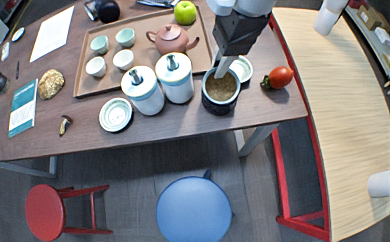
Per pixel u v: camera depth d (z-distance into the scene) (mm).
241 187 1098
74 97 551
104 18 612
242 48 307
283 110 467
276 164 1007
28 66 649
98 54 597
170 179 1159
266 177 1100
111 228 1080
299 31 743
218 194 684
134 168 1204
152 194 1136
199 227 650
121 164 1221
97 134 497
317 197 1012
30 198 741
